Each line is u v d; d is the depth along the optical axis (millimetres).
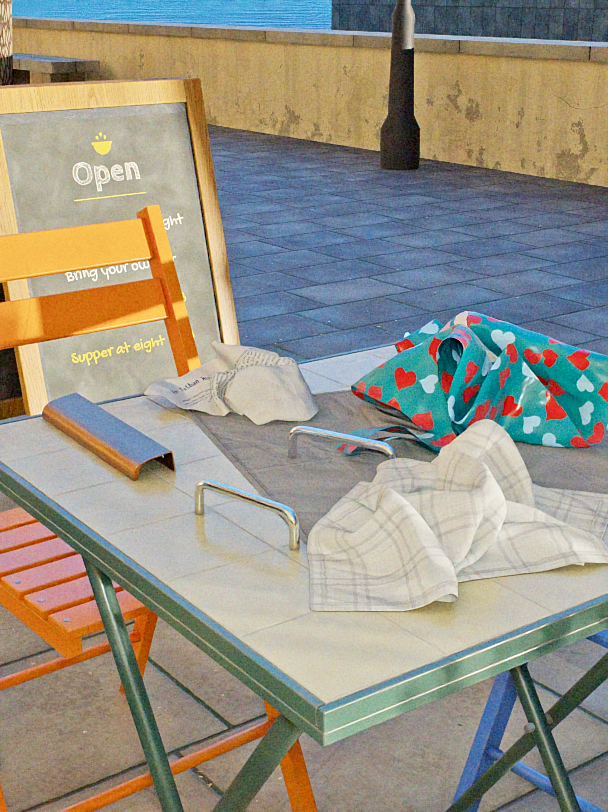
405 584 872
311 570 906
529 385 1158
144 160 2668
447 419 1164
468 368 1109
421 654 795
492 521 930
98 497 1039
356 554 919
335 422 1217
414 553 884
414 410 1178
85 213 2584
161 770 1130
